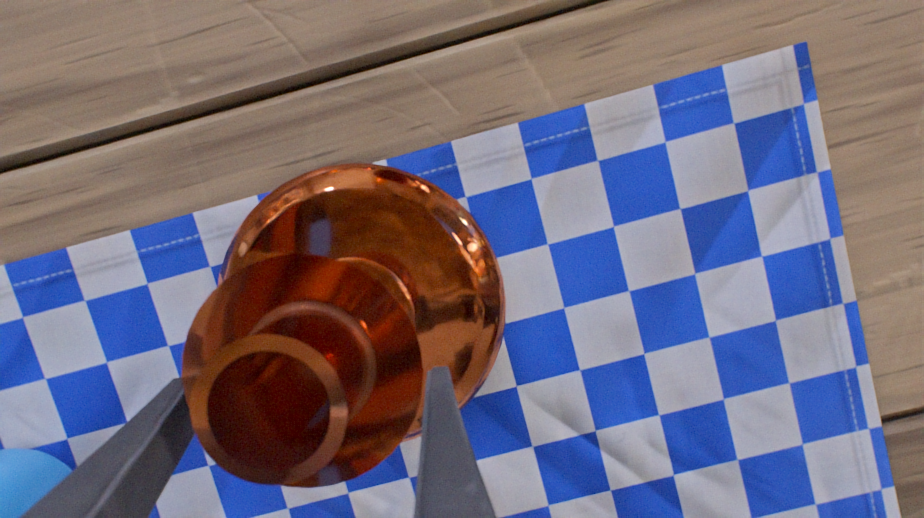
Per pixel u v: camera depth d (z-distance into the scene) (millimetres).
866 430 208
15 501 183
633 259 202
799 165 198
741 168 198
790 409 208
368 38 196
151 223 205
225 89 199
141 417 122
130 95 199
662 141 197
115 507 105
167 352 209
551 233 202
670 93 195
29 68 199
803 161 197
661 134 197
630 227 201
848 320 204
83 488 104
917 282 203
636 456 211
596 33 194
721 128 196
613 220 201
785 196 199
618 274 203
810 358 205
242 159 201
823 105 196
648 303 204
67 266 206
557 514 214
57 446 214
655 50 195
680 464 211
